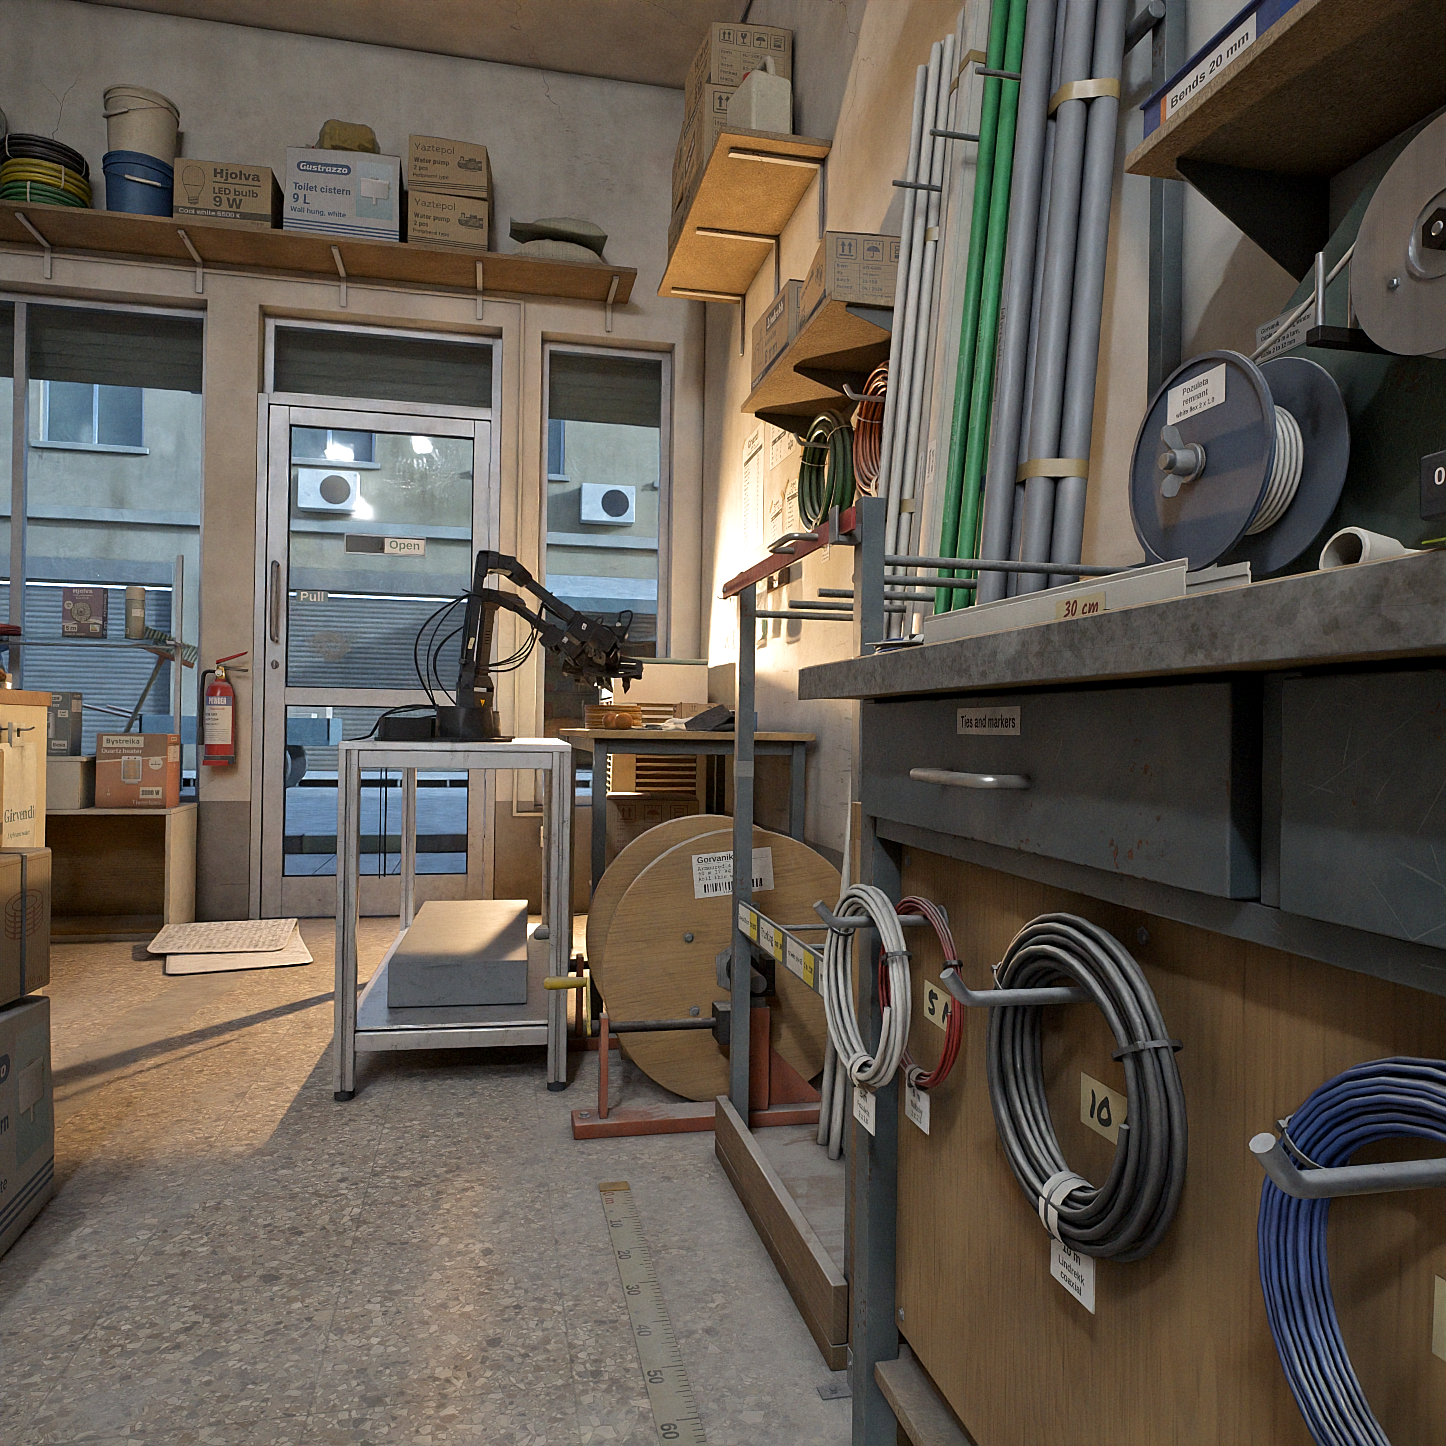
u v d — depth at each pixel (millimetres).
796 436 2605
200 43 4129
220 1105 2151
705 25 4123
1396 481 928
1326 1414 466
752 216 3255
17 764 2582
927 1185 966
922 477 1783
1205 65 1034
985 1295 852
